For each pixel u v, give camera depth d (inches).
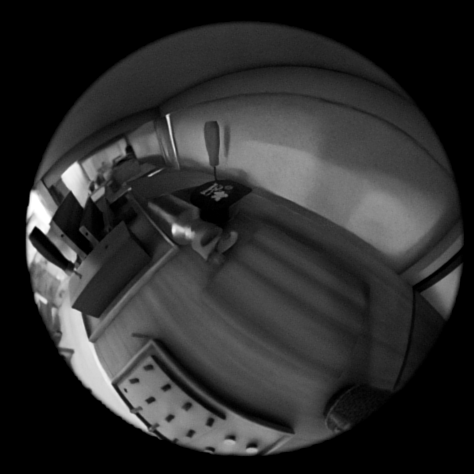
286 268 7.63
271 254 8.26
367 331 4.93
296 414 2.41
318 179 10.41
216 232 7.95
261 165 13.25
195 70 3.69
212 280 7.22
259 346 5.46
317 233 10.10
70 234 4.81
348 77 2.07
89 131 4.53
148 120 11.81
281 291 6.78
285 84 4.62
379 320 5.13
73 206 6.48
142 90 3.83
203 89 7.24
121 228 6.79
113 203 12.09
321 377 3.83
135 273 7.48
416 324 3.39
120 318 5.56
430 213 3.58
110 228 8.16
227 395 3.58
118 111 5.21
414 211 4.99
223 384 4.03
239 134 11.80
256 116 9.28
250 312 6.13
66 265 2.96
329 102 5.05
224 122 11.46
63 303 13.16
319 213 12.69
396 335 3.84
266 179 14.19
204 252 6.84
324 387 3.34
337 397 2.31
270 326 5.64
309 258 7.99
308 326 5.46
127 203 13.64
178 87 6.23
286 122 8.35
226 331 5.99
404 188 4.99
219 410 2.78
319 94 4.11
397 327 4.21
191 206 8.20
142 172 21.04
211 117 11.65
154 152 26.17
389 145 4.19
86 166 36.77
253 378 4.29
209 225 7.49
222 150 14.74
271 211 11.71
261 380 4.20
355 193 8.73
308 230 10.30
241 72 4.88
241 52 2.17
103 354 3.33
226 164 16.12
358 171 7.40
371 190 7.47
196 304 6.88
